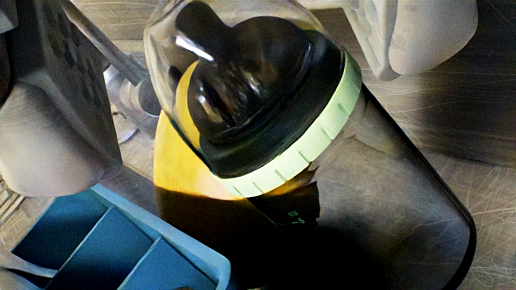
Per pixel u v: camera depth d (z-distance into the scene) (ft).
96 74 0.297
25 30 0.243
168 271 0.928
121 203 1.057
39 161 0.263
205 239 1.141
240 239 1.123
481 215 1.019
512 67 0.821
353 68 0.853
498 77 0.859
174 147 1.167
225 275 0.721
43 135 0.254
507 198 1.006
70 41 0.280
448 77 0.946
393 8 0.258
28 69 0.235
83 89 0.270
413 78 1.020
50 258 1.309
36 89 0.237
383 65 0.286
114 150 0.288
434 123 1.094
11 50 0.240
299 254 1.199
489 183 1.051
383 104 1.173
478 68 0.875
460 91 0.954
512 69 0.824
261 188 0.839
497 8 0.751
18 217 2.791
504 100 0.893
